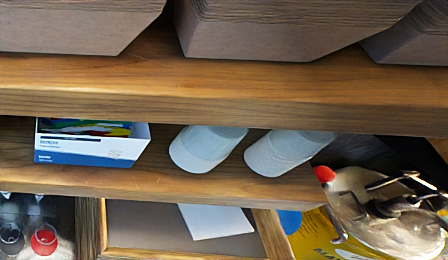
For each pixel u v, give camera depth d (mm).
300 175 400
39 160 411
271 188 390
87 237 741
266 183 394
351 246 711
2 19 214
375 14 190
